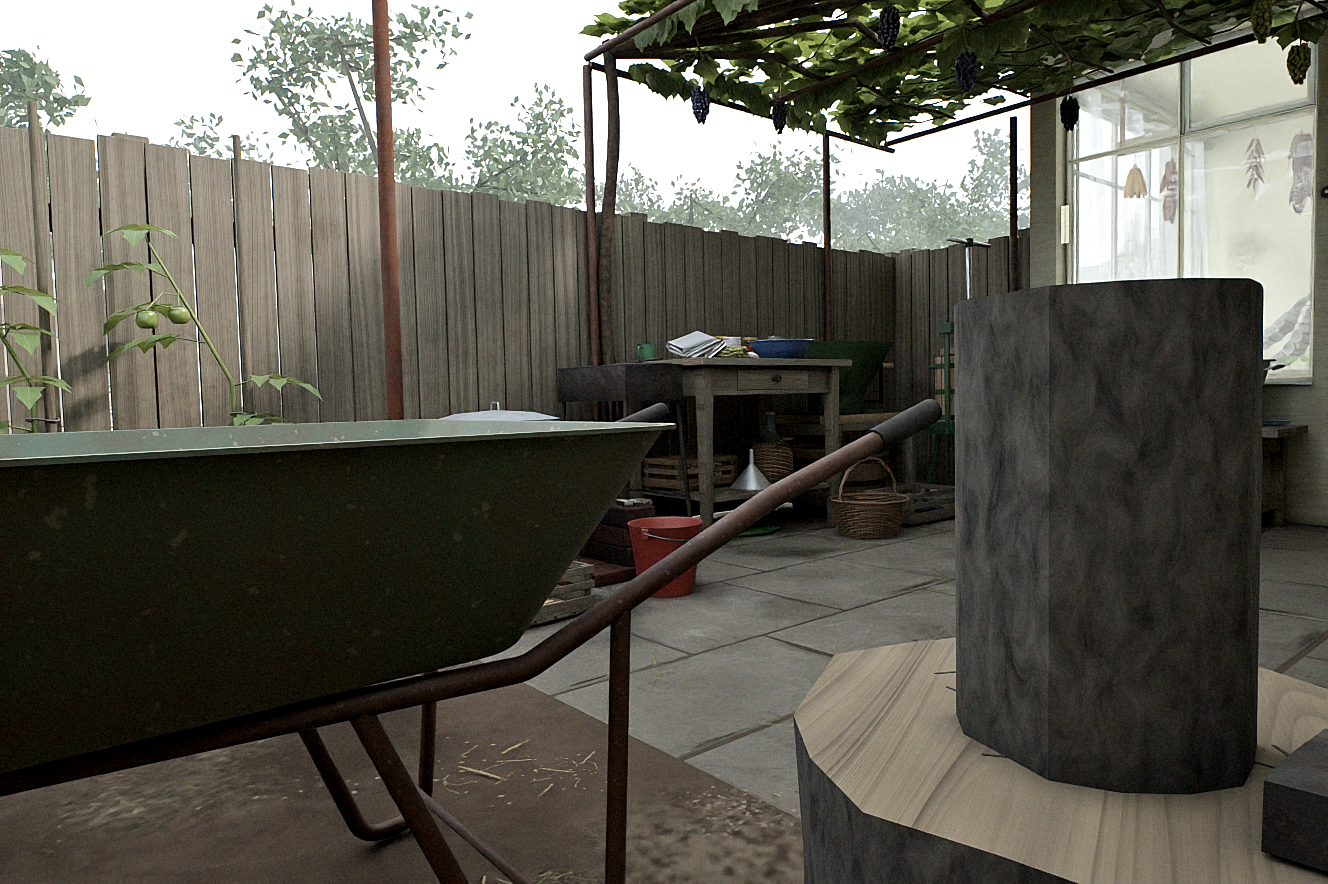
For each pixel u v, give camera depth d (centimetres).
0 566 49.8
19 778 59.6
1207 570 43.3
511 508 71.8
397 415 223.6
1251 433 44.1
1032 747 46.7
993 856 38.7
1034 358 45.5
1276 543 317.2
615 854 84.9
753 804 125.7
